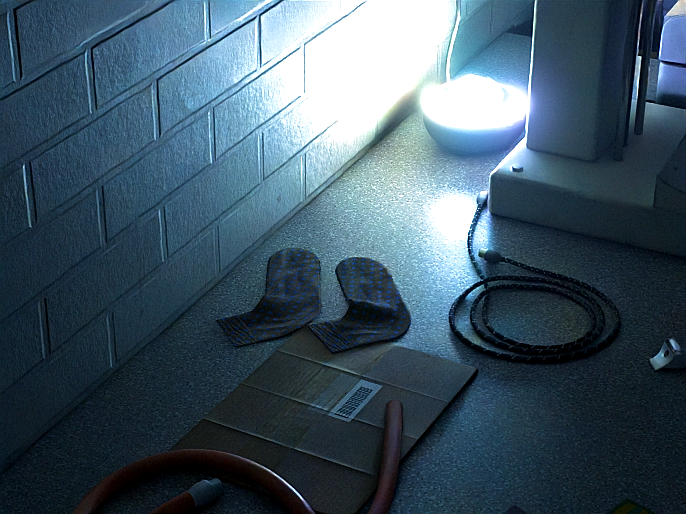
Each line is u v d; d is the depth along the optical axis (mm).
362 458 1515
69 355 1571
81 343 1586
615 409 1598
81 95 1484
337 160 2069
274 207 1926
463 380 1636
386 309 1756
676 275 1844
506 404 1605
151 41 1577
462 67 2425
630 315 1762
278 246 1901
